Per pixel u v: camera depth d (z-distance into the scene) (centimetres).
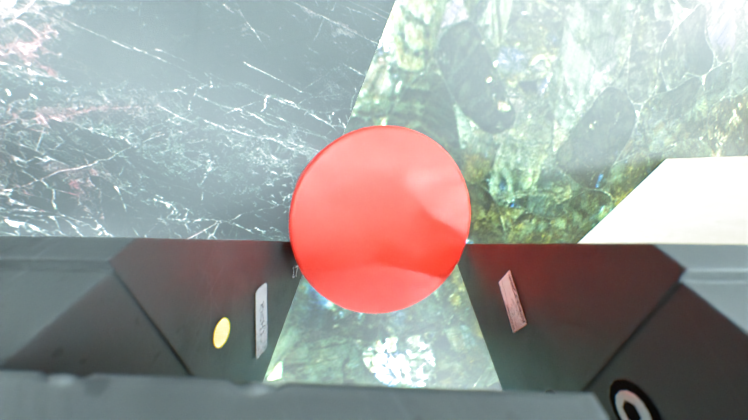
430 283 11.3
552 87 22.9
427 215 10.8
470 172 22.0
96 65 14.7
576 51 23.0
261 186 17.9
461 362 24.8
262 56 16.8
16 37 13.7
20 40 13.8
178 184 16.6
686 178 24.7
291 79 17.4
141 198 16.2
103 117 15.1
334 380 21.5
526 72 22.0
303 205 9.4
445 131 20.8
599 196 26.3
